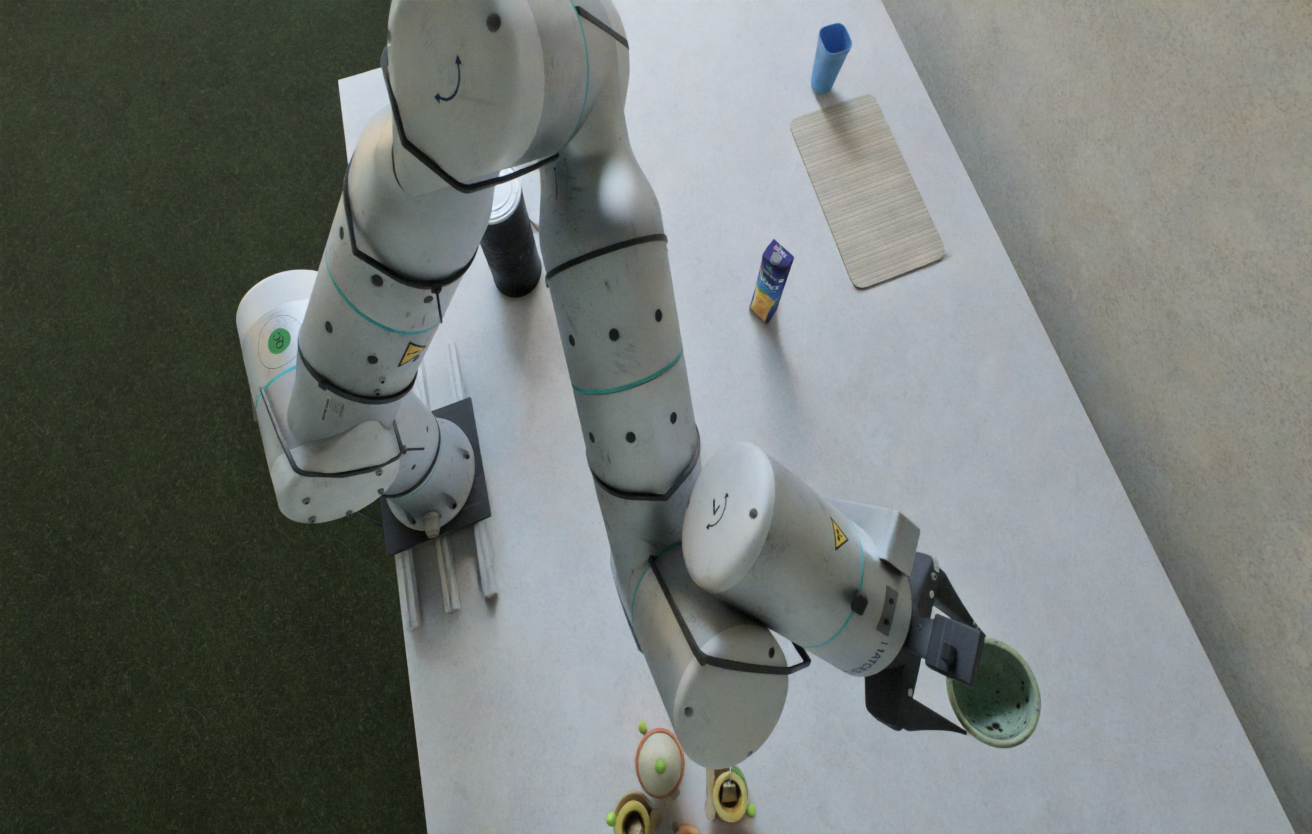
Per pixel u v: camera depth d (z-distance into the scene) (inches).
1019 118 45.72
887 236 44.03
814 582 15.91
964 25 49.31
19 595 65.85
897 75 48.84
